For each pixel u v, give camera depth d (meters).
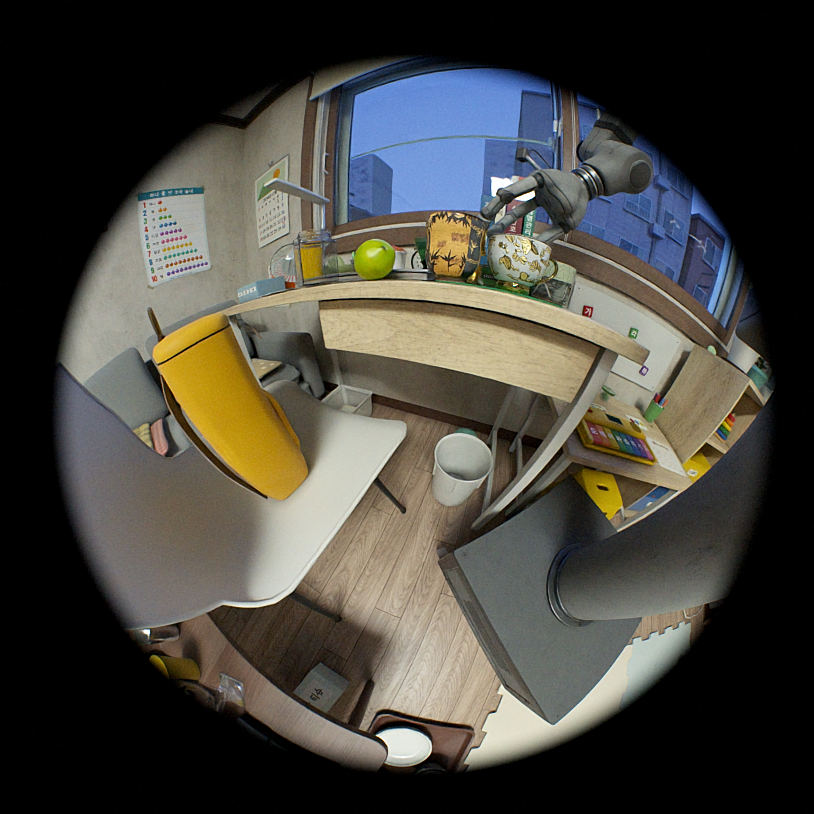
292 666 0.184
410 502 0.705
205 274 0.551
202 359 0.100
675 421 0.325
